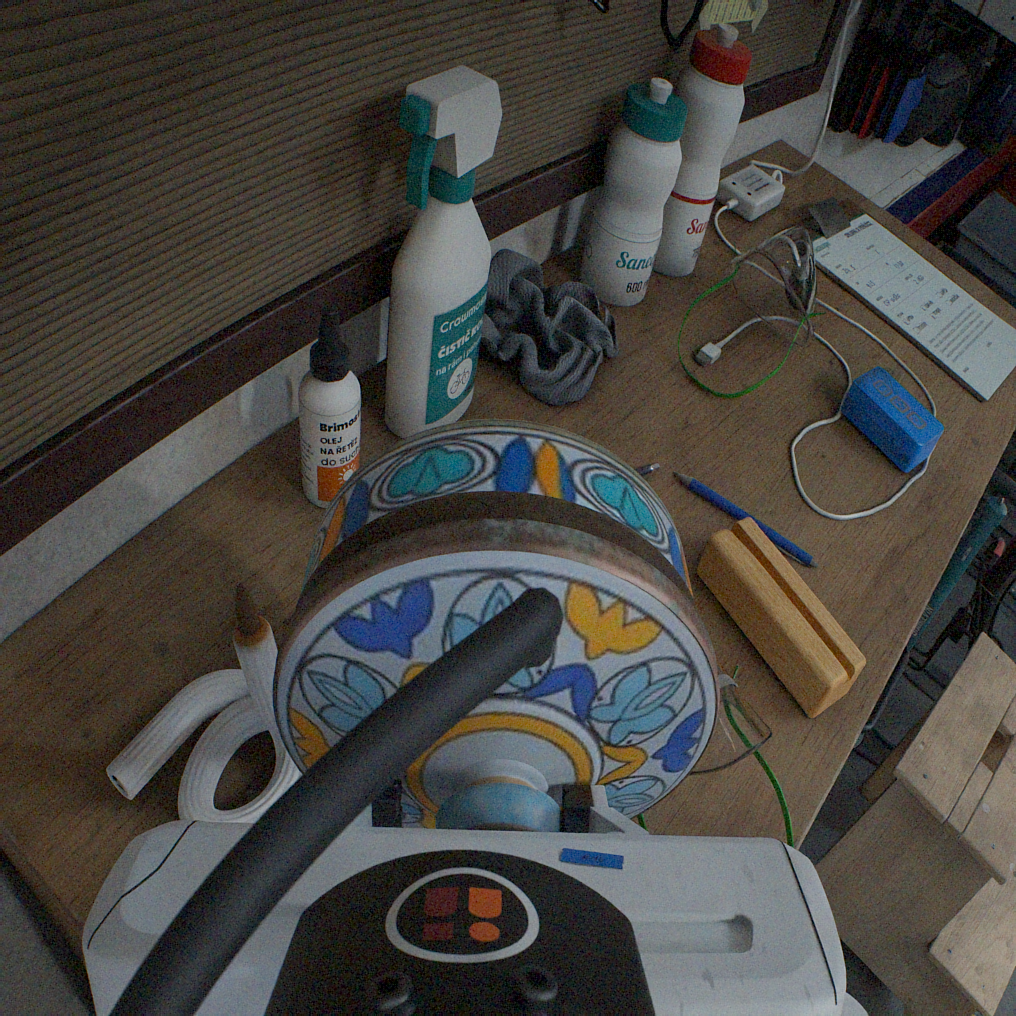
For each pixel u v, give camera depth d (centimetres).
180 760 50.0
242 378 53.6
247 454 61.9
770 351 87.5
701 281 90.3
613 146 72.1
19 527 43.6
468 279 58.6
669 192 75.5
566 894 13.7
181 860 21.1
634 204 75.1
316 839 8.5
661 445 75.1
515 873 13.5
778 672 65.9
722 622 67.5
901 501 81.9
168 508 58.1
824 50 103.9
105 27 33.5
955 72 135.9
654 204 75.5
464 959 11.4
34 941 68.8
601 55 66.9
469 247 57.2
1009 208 306.8
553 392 72.9
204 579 56.0
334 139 48.9
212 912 7.8
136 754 47.0
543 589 11.4
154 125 38.1
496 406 71.6
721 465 76.2
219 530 58.2
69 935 61.9
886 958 153.7
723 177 104.9
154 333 45.8
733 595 66.3
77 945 62.2
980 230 317.6
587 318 75.6
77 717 49.1
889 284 102.9
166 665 52.4
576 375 73.2
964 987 141.0
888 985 157.3
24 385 39.9
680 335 81.0
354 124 49.6
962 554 149.5
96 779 47.8
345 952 11.8
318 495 60.4
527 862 13.9
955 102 145.6
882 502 80.9
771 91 98.1
